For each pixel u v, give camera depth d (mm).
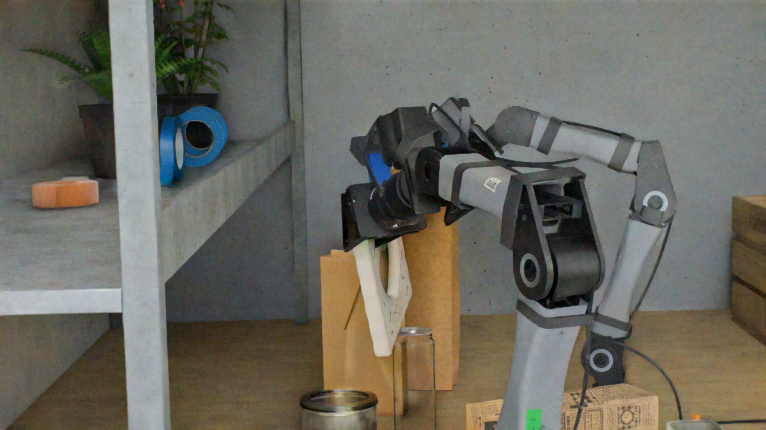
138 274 1075
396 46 3077
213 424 2246
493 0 3065
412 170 1698
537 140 2124
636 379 2487
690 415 2231
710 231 3125
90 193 1686
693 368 2562
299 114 3026
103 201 1772
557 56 3079
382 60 3081
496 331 2952
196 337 2965
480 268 3136
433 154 1635
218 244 3132
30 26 2468
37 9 2521
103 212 1639
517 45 3076
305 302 3076
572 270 1440
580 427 1857
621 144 2098
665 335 2868
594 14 3068
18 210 1685
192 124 2704
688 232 3125
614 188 3114
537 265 1440
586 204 1474
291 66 3014
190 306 3149
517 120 2139
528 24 3071
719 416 2221
